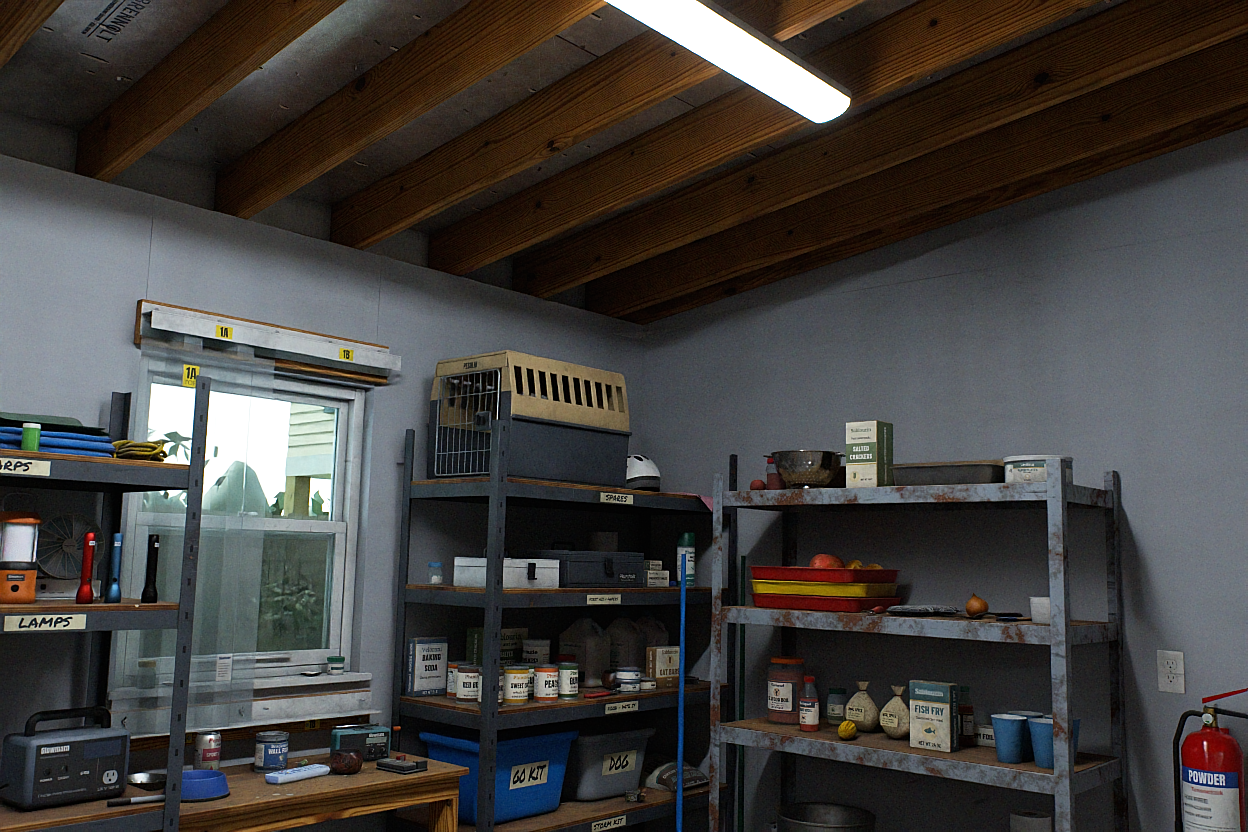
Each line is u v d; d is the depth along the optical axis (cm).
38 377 276.6
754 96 298.3
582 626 383.6
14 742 236.4
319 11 224.0
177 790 244.6
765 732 341.2
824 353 394.2
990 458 348.2
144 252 299.2
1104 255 331.2
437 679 349.1
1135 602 314.5
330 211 361.1
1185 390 311.7
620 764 370.0
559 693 346.1
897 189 357.5
